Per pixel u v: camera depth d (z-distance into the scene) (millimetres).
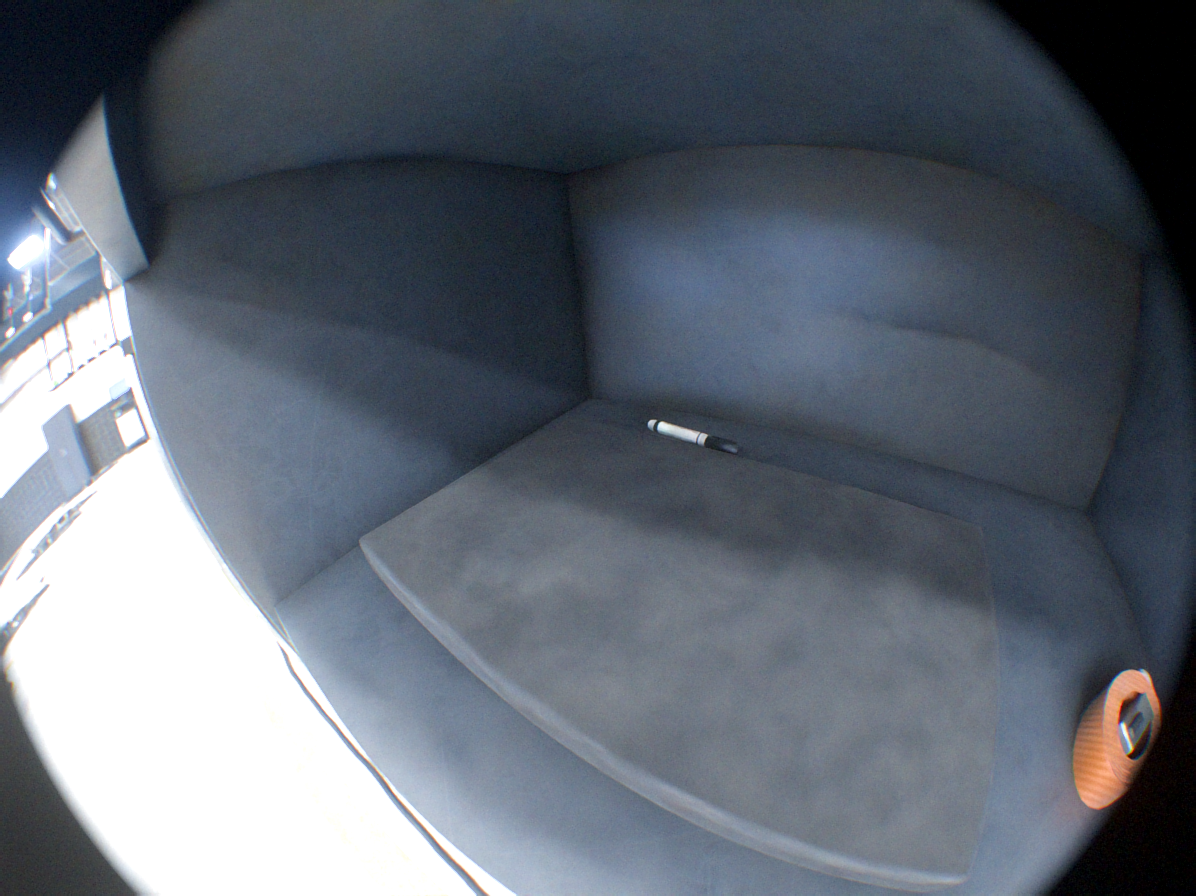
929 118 124
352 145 198
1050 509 247
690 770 132
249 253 193
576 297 562
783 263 382
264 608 267
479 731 190
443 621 220
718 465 350
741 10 80
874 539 237
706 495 311
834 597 201
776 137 277
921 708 123
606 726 156
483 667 193
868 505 271
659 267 474
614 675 182
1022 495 284
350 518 344
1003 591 194
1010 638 156
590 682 179
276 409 257
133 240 72
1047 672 114
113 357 3467
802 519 270
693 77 170
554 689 177
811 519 268
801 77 139
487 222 389
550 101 211
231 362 211
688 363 525
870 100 139
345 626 260
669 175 394
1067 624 131
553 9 89
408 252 323
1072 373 189
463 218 360
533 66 150
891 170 242
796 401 459
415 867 367
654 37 119
